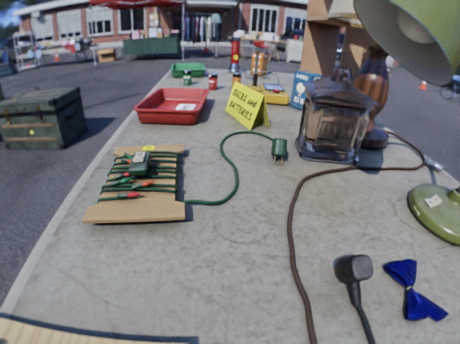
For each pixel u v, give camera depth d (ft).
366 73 1.536
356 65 2.042
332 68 3.054
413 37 0.607
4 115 5.689
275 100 2.400
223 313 0.638
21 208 4.114
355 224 0.980
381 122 10.248
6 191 4.506
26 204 4.239
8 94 13.139
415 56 0.749
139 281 0.705
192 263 0.787
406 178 1.336
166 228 0.919
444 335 0.517
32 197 4.453
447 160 7.306
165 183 1.070
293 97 2.352
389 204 1.106
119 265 0.748
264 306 0.662
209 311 0.641
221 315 0.632
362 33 1.880
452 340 0.496
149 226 0.920
